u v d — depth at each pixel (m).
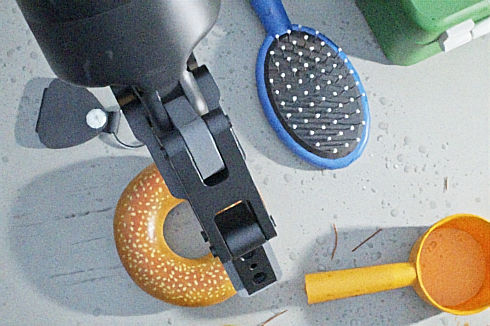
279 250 0.579
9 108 0.588
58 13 0.294
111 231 0.578
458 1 0.517
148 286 0.544
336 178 0.588
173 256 0.548
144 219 0.546
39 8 0.296
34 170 0.582
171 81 0.315
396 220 0.585
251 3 0.590
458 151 0.594
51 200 0.579
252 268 0.353
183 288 0.540
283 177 0.587
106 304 0.570
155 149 0.338
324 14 0.606
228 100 0.594
